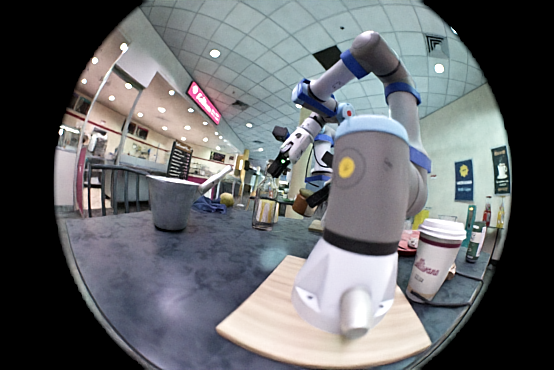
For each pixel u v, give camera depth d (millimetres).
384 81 185
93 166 190
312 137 433
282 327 85
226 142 7528
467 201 1126
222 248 255
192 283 127
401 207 94
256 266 216
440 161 2107
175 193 245
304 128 438
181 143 1505
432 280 83
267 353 53
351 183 113
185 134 6431
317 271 120
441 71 824
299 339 71
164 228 239
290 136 422
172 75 2117
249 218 577
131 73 885
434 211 2208
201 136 6707
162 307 67
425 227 121
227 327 73
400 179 94
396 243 95
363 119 109
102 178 257
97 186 1547
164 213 235
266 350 56
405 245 351
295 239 400
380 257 91
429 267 95
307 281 124
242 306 106
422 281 97
